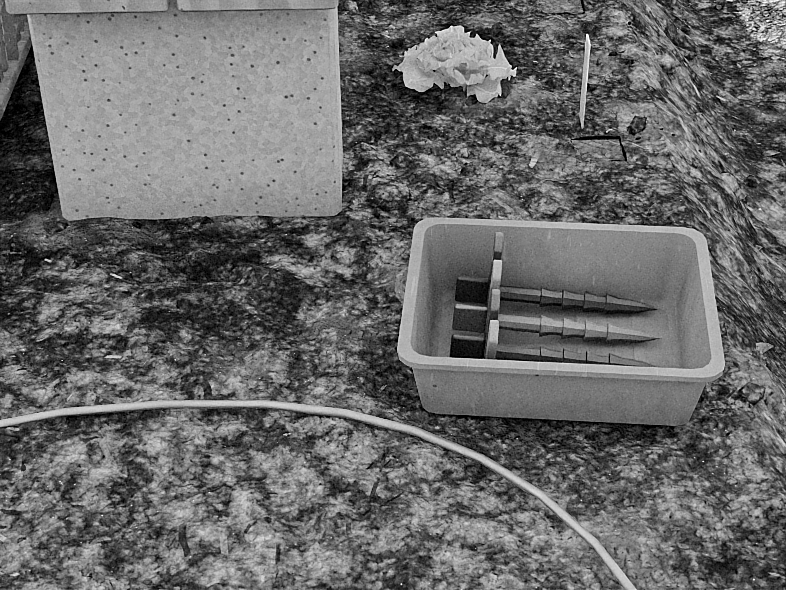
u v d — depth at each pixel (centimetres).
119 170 116.0
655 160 125.4
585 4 150.2
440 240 107.0
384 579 87.1
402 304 109.0
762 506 91.5
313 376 102.6
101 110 112.7
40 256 115.2
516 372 93.1
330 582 86.6
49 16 107.9
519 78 137.5
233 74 111.0
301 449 96.0
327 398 100.4
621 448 95.8
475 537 89.7
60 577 87.6
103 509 92.1
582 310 107.3
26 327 107.7
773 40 163.4
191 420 98.9
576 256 106.7
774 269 125.0
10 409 99.4
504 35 144.6
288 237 116.2
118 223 117.8
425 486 93.6
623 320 106.3
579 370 92.6
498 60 134.9
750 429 97.0
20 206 121.2
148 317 107.7
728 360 103.2
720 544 89.2
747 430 97.0
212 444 96.7
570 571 87.6
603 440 96.8
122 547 89.3
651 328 105.5
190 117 113.2
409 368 103.4
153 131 113.9
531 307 107.7
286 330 107.1
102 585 86.8
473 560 88.1
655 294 107.5
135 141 114.4
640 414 95.9
